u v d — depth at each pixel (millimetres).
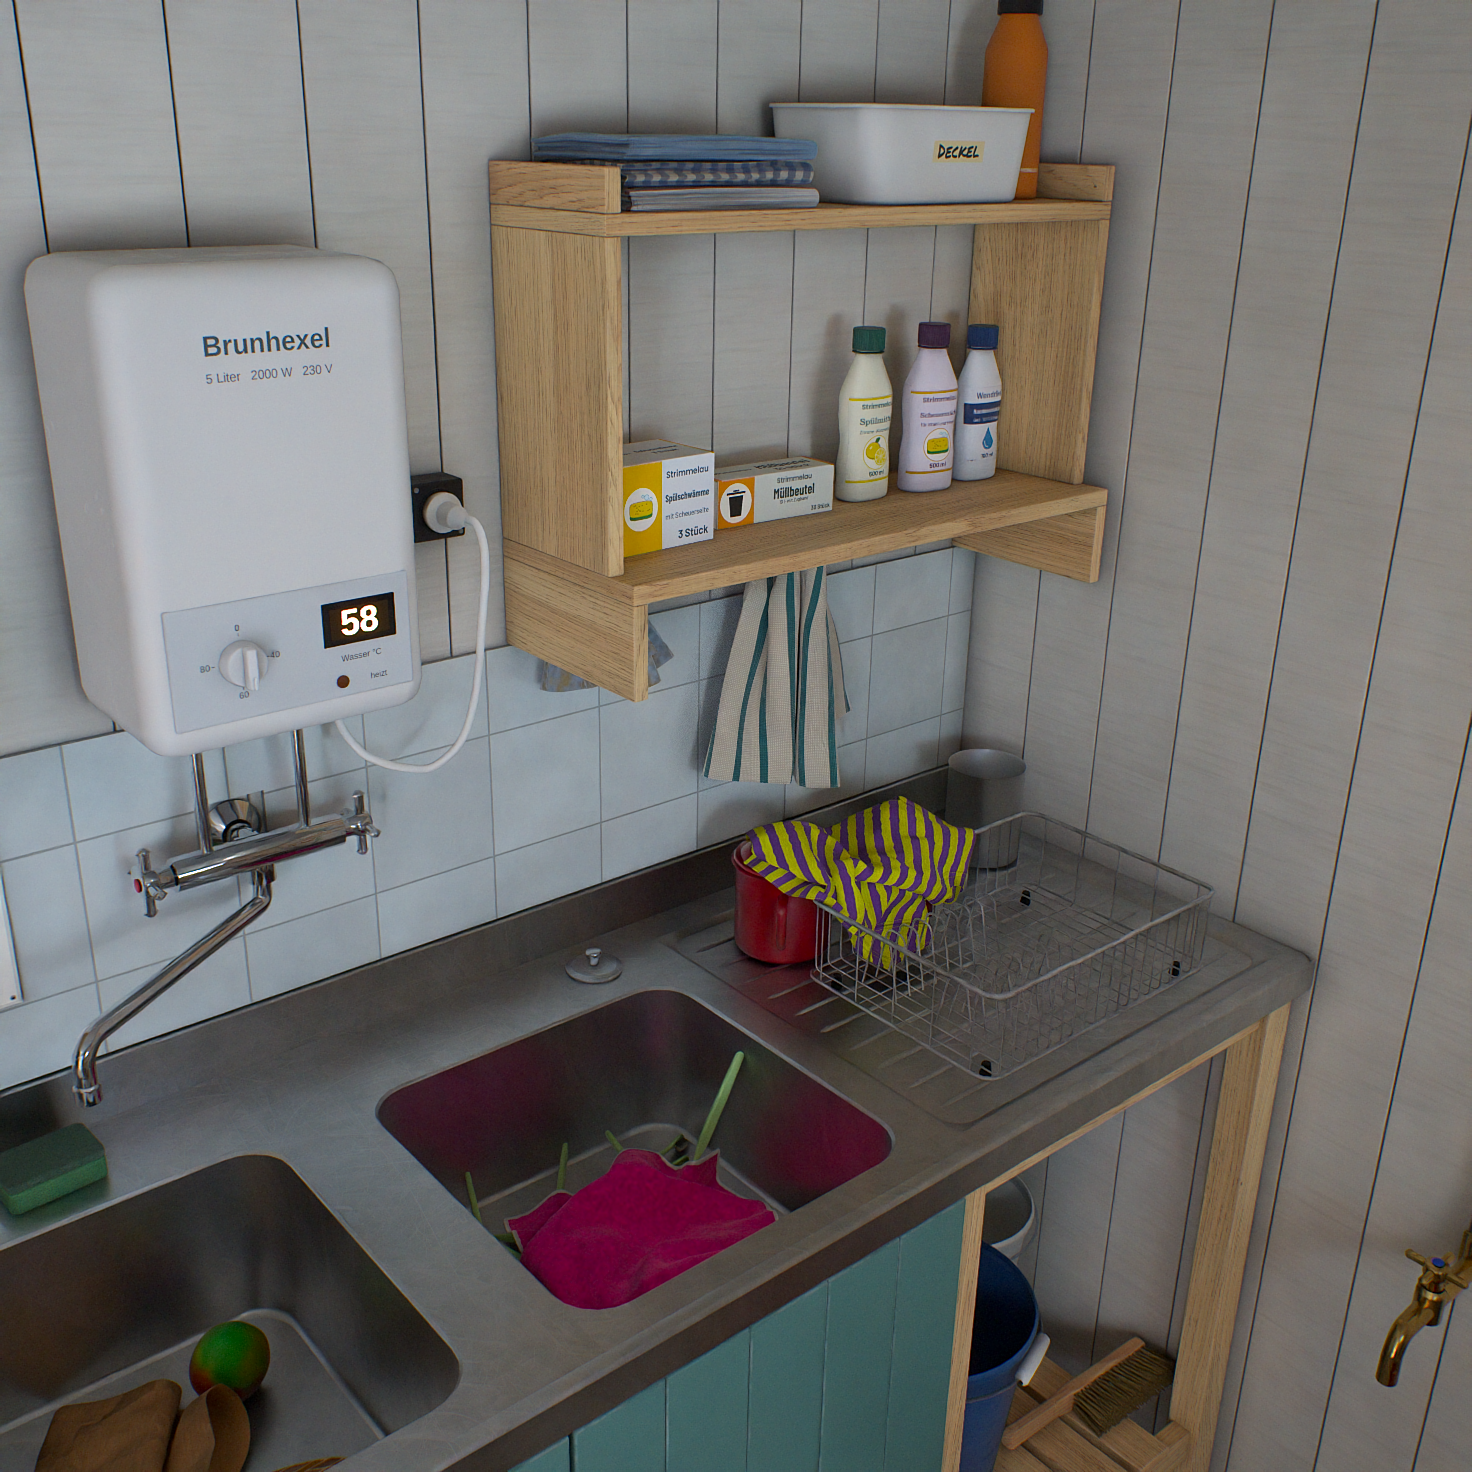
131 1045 1537
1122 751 2040
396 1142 1508
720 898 1996
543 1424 1205
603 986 1787
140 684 1252
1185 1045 1719
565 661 1605
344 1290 1420
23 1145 1442
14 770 1380
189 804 1499
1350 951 1842
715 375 1773
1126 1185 2209
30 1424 1405
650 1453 1308
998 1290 2065
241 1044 1610
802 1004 1770
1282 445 1763
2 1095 1457
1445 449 1620
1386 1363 1682
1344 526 1727
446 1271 1340
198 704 1268
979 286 1986
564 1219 1600
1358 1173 1903
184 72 1306
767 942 1836
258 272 1205
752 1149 1730
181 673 1250
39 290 1220
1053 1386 2190
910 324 1952
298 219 1406
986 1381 1862
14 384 1292
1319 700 1799
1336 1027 1881
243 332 1202
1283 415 1754
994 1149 1520
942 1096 1607
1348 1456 2012
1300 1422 2061
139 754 1451
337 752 1588
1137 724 2011
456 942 1755
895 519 1754
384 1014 1719
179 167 1327
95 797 1436
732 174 1480
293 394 1243
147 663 1241
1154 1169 2161
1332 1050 1892
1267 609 1825
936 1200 1479
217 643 1263
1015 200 1810
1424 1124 1817
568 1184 1736
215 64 1320
